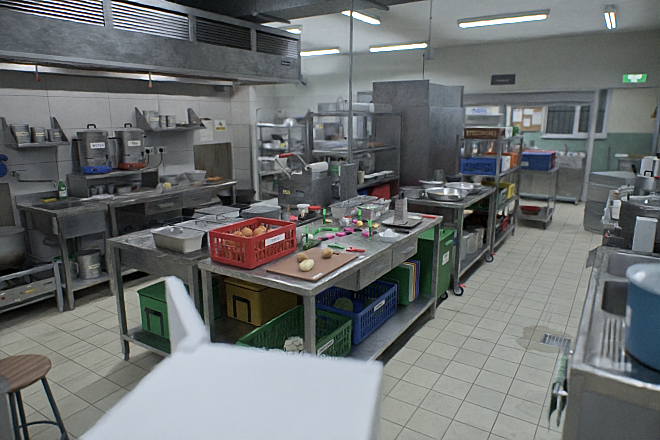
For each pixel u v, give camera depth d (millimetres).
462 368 2985
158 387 844
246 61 4597
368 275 2566
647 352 1415
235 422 747
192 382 860
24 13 2894
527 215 6616
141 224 5173
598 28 7441
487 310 3871
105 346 3284
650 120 10288
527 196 9211
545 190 8464
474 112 12342
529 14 6195
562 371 1664
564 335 3426
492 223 5127
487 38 8390
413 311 3379
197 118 5500
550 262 5111
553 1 5646
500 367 2996
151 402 800
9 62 3743
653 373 1385
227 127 6111
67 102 4333
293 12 4410
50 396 2047
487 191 4652
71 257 4199
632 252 2592
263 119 11818
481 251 4852
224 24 4513
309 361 932
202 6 4800
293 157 9094
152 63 3704
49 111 4209
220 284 3468
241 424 743
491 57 9034
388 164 5601
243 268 2339
